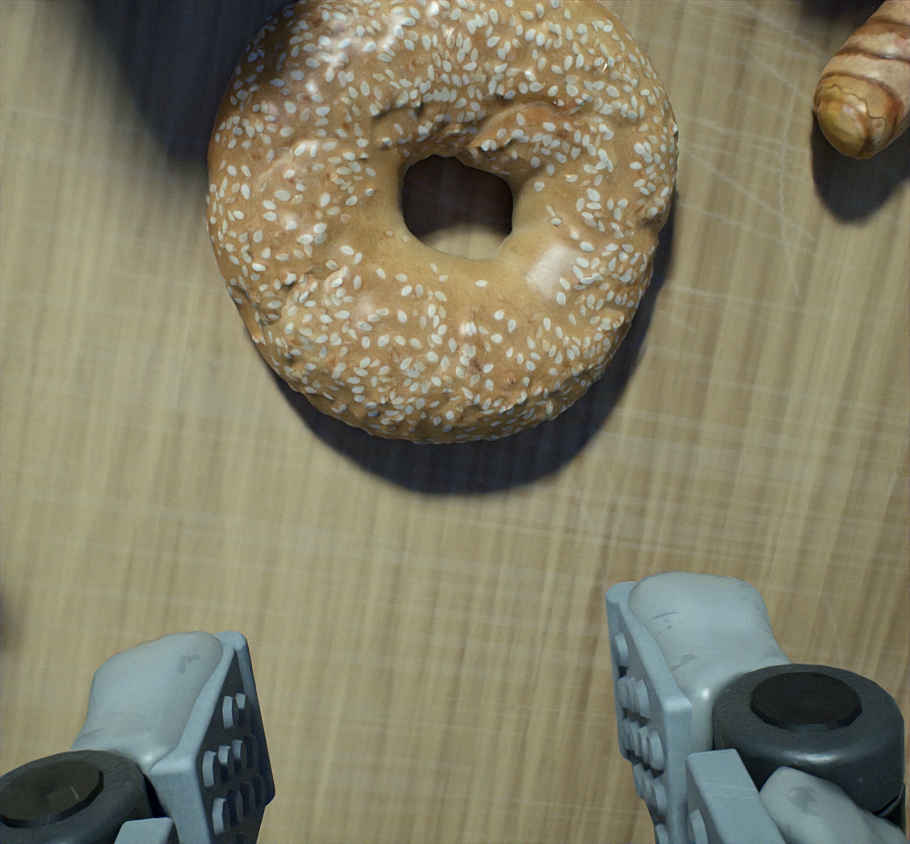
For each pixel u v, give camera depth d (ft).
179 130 0.710
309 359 0.671
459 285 0.683
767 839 0.232
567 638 0.815
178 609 0.761
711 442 0.809
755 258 0.791
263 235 0.648
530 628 0.809
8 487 0.728
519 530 0.795
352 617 0.784
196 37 0.702
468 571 0.793
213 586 0.763
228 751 0.311
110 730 0.303
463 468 0.780
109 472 0.738
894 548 0.849
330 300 0.657
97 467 0.736
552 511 0.796
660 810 0.299
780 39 0.767
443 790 0.818
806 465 0.825
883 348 0.820
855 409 0.824
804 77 0.775
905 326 0.820
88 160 0.703
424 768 0.813
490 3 0.647
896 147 0.795
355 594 0.781
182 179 0.715
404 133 0.661
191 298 0.728
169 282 0.724
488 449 0.780
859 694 0.271
